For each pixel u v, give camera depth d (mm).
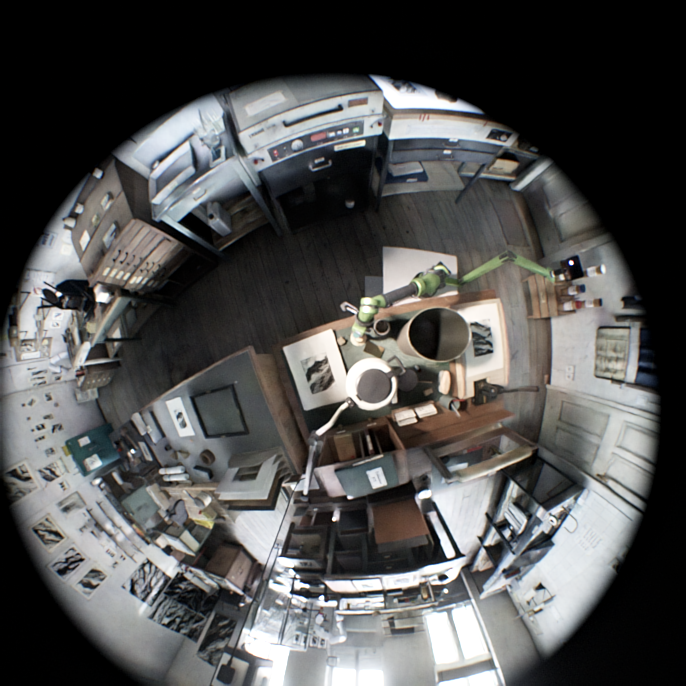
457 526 2195
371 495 1044
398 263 789
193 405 865
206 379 821
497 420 745
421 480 1038
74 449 1558
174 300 1511
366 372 564
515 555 1289
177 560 2850
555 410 1212
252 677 131
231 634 2243
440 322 588
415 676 1046
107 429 2341
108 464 2395
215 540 3326
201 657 1519
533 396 1375
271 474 805
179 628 1972
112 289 799
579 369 822
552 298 752
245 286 1419
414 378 686
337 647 1985
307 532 2222
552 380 1196
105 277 626
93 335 982
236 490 707
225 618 2655
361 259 1240
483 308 635
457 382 813
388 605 2593
